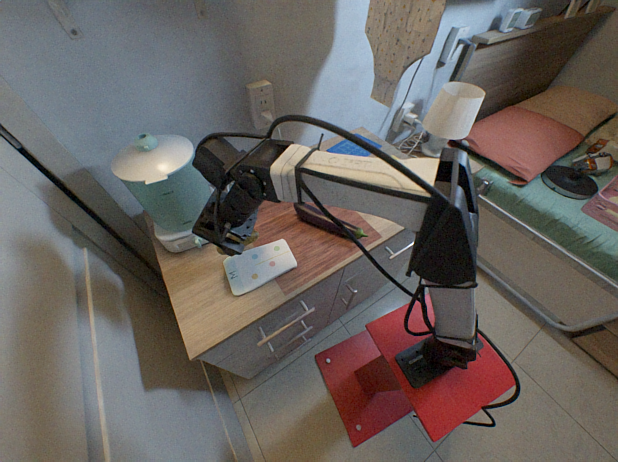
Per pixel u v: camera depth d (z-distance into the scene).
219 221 0.424
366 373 0.900
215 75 0.574
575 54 1.618
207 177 0.363
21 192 0.417
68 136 0.499
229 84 0.606
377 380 0.807
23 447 0.233
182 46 0.502
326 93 0.789
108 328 0.470
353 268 0.688
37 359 0.295
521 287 1.215
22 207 0.402
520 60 1.254
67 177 0.539
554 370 1.088
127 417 0.396
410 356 0.497
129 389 0.437
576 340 1.135
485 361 0.499
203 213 0.419
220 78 0.585
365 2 0.649
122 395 0.412
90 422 0.329
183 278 0.566
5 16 0.355
